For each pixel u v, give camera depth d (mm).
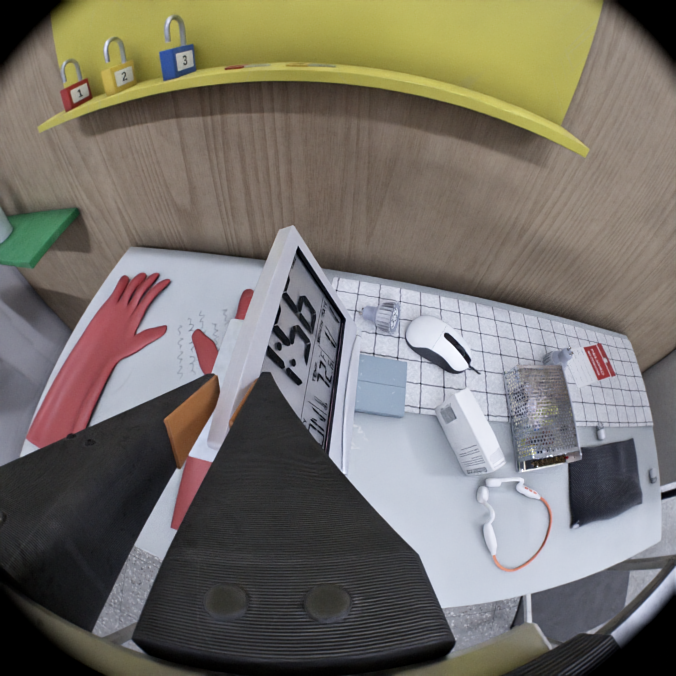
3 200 413
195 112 307
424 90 200
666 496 722
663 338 491
